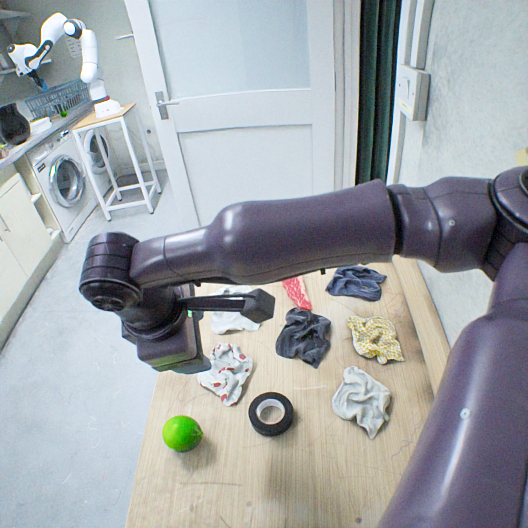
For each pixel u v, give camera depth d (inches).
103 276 8.61
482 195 6.51
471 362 4.66
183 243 8.58
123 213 107.66
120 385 60.11
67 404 57.46
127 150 124.26
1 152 66.50
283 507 15.29
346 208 7.45
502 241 6.43
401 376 20.06
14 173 70.99
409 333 22.34
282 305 25.56
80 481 46.32
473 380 4.41
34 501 43.59
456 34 13.16
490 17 10.81
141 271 8.86
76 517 41.89
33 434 52.69
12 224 71.66
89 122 81.61
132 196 116.09
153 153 125.42
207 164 66.21
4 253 69.09
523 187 5.84
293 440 18.03
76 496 44.39
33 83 97.25
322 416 18.90
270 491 16.01
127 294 9.11
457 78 13.86
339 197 7.65
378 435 17.54
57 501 43.67
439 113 16.72
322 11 41.68
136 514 15.34
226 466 17.26
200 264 8.61
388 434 17.48
